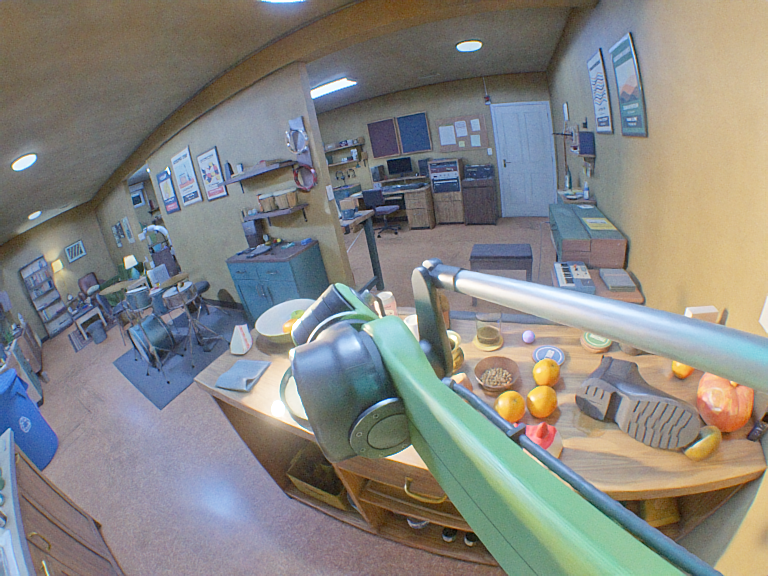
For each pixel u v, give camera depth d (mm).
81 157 2324
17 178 1496
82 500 1099
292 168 2328
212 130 2523
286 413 730
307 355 205
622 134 1209
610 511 62
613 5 706
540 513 60
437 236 4798
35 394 2054
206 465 1538
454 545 891
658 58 569
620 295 1194
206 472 1486
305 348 215
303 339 289
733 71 199
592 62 1360
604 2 781
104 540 870
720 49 204
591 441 455
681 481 270
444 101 4641
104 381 2548
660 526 395
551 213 2076
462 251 4007
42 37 406
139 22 834
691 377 453
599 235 1460
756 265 307
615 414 461
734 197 378
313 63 2580
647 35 564
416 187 5018
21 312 3666
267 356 989
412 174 5590
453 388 178
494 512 89
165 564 856
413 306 2941
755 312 308
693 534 270
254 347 1056
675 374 477
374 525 980
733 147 328
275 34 1674
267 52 1854
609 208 1740
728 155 363
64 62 709
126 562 786
